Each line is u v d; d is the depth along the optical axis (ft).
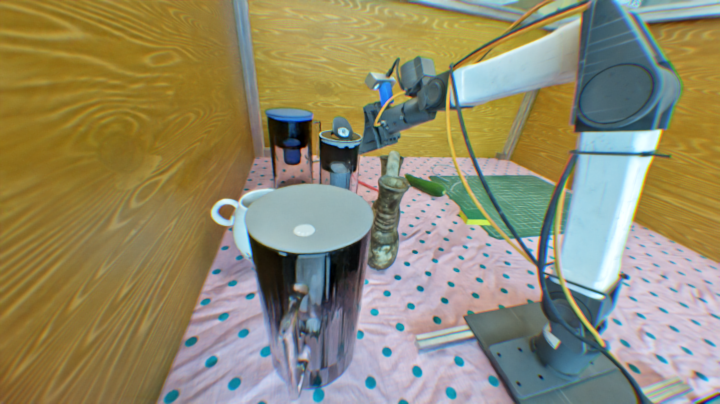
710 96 2.317
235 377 1.110
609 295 1.049
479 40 3.490
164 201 1.134
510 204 2.945
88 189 0.728
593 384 1.156
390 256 1.675
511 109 4.202
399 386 1.146
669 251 2.406
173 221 1.205
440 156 4.339
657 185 2.701
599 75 0.794
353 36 3.091
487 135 4.355
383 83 1.726
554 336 1.124
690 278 2.067
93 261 0.734
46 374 0.585
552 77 0.960
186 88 1.408
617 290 1.028
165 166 1.155
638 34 0.726
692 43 2.408
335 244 0.709
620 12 0.728
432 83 1.401
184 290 1.283
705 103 2.348
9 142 0.531
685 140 2.485
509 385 1.107
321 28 2.967
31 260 0.565
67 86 0.673
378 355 1.260
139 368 0.912
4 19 0.529
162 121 1.145
